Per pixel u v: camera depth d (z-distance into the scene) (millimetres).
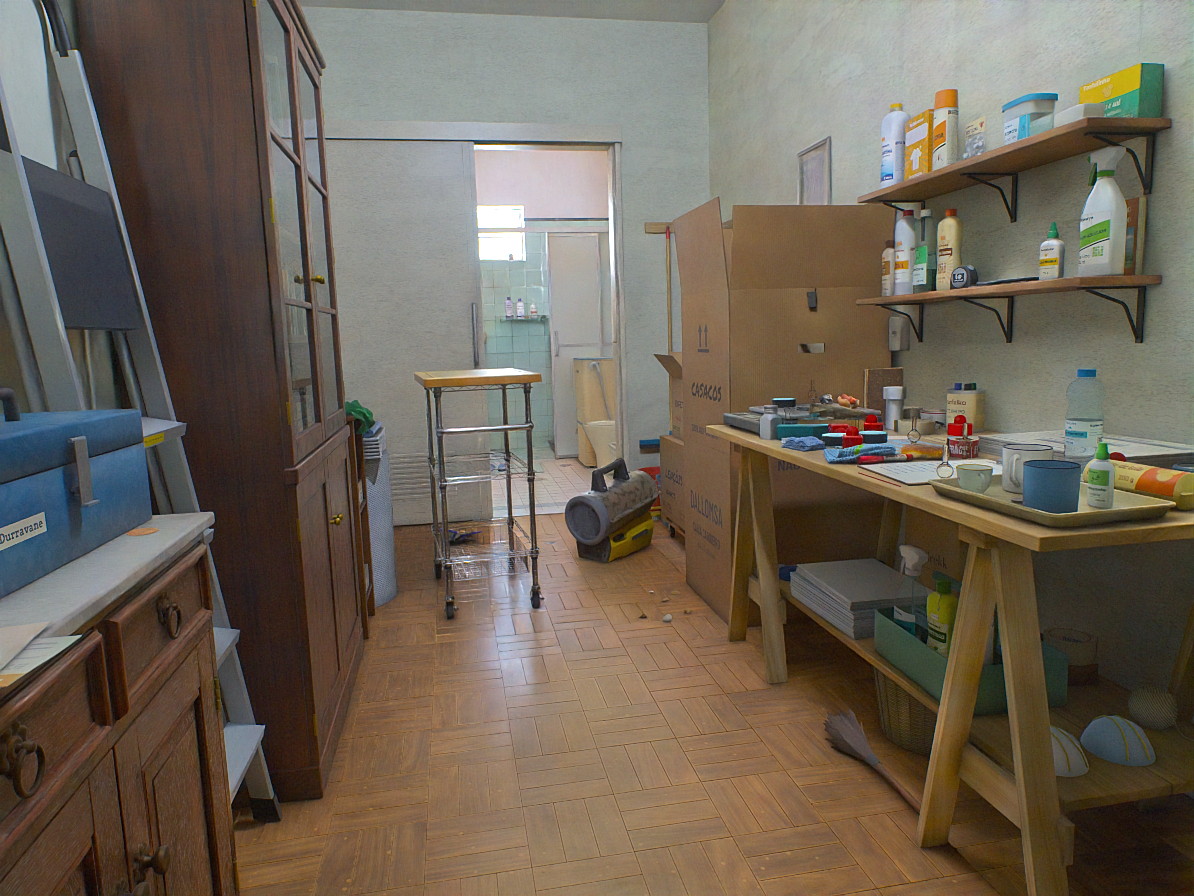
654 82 4514
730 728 2102
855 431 1972
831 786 1822
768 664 2357
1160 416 1768
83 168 1494
